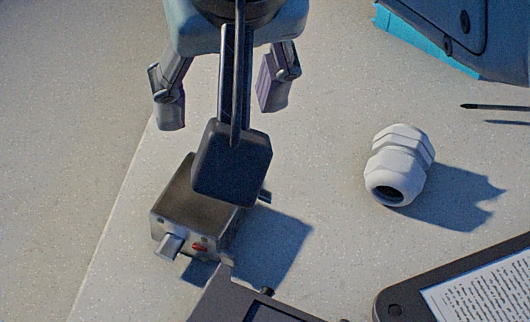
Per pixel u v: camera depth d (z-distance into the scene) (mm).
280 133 783
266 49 824
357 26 837
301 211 748
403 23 817
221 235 705
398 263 727
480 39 207
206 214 711
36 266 850
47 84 946
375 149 750
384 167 728
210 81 807
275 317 680
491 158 773
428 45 817
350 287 717
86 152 908
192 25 478
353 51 824
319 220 744
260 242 734
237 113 420
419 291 704
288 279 720
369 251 731
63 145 912
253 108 794
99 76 951
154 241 734
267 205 750
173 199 717
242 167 430
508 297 704
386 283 718
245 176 430
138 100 938
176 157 771
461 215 747
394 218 745
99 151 909
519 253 721
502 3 198
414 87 806
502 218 746
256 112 792
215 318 676
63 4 996
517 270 715
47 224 871
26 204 881
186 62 523
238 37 433
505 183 761
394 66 816
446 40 223
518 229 741
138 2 998
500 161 771
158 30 980
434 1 223
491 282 710
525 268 715
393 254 730
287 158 771
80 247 860
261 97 586
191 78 809
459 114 793
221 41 451
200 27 479
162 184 758
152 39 974
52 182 892
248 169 430
